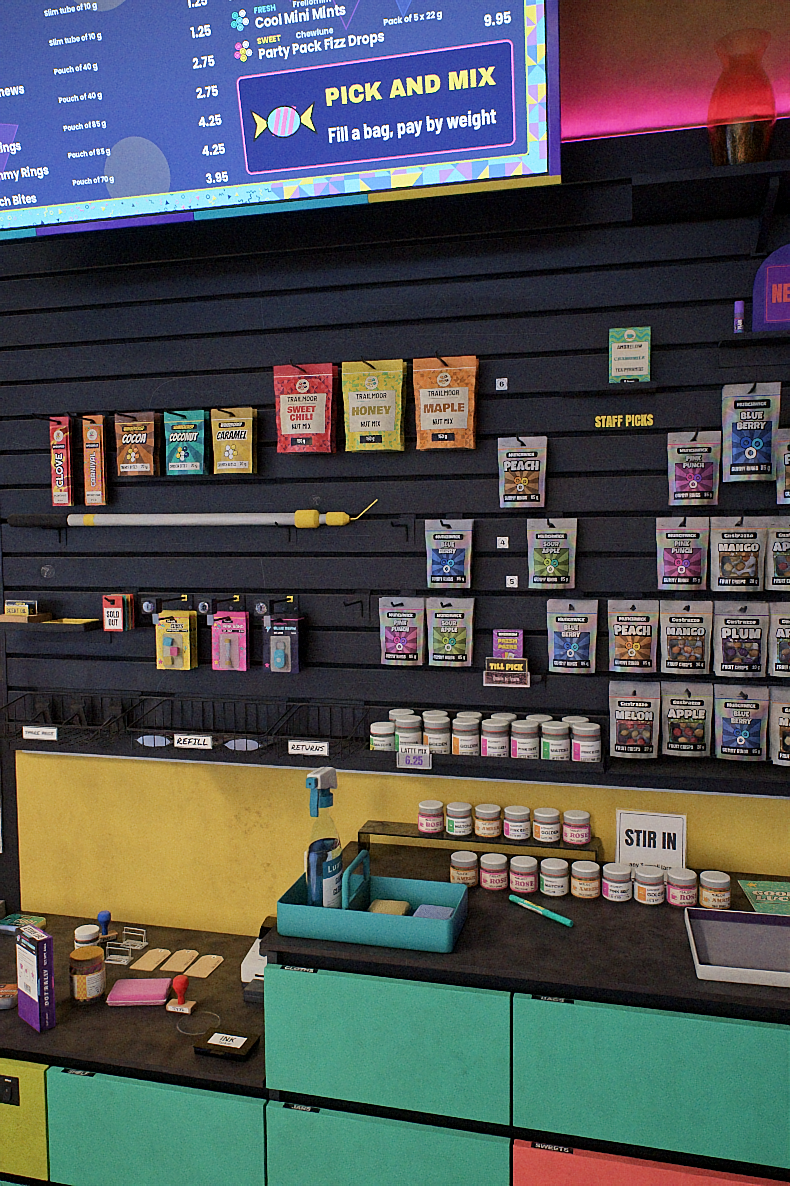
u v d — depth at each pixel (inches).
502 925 59.99
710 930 58.64
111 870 82.50
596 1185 53.62
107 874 82.64
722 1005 52.81
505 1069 54.51
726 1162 53.37
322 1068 57.48
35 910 84.81
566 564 67.57
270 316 74.33
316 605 75.06
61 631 76.44
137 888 81.97
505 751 67.80
